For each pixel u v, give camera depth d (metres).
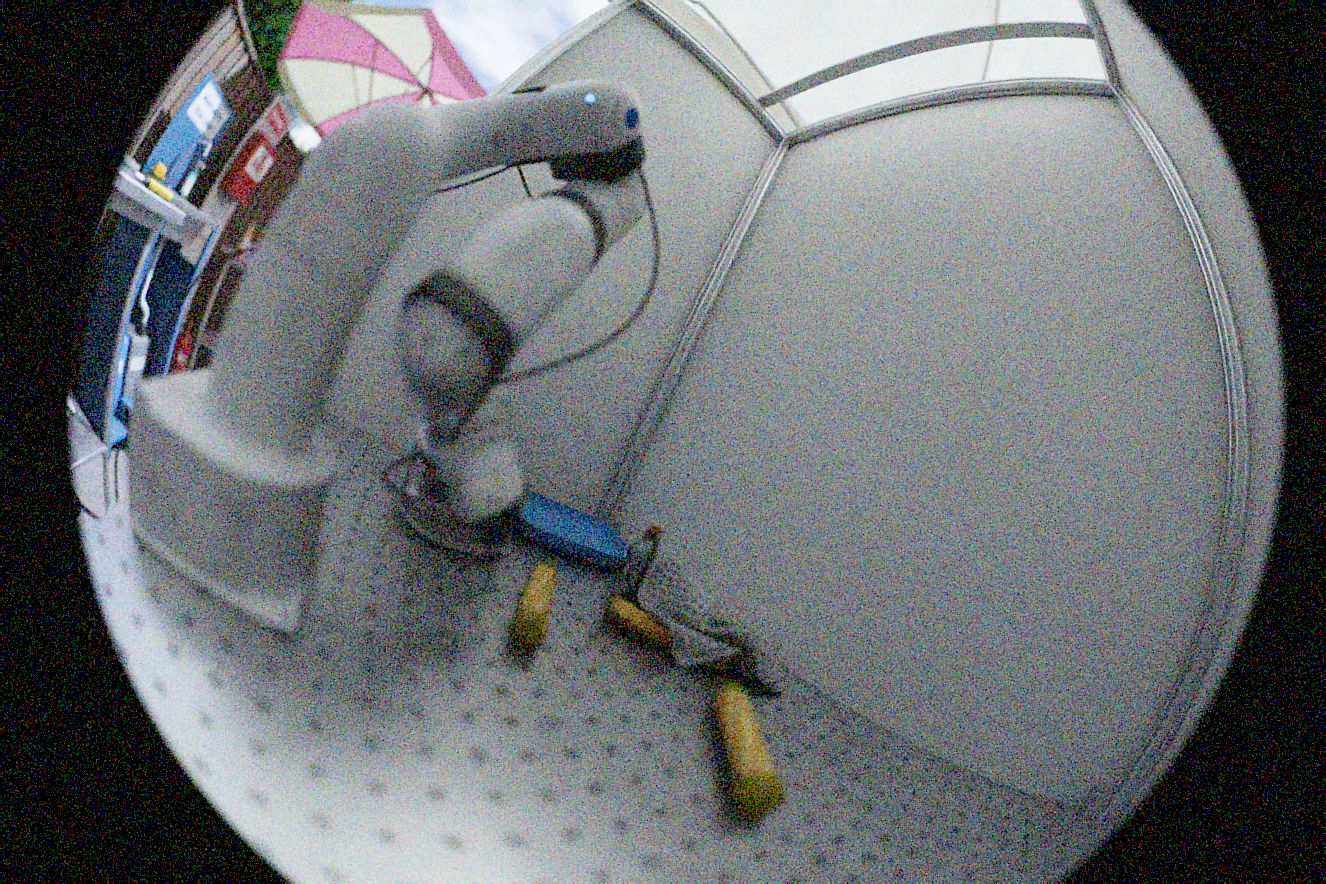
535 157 0.297
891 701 0.259
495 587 0.284
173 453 0.053
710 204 0.755
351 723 0.078
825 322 0.534
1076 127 0.234
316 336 0.124
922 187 0.474
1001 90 0.355
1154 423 0.149
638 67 0.585
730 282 0.760
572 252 0.230
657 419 0.729
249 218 0.962
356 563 0.189
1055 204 0.280
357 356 0.428
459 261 0.186
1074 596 0.174
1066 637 0.162
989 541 0.266
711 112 0.712
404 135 0.118
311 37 0.610
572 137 0.253
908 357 0.412
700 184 0.731
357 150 0.104
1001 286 0.336
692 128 0.692
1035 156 0.308
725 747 0.176
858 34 0.690
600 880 0.064
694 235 0.745
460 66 1.067
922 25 0.572
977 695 0.201
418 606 0.196
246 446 0.096
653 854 0.083
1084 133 0.222
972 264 0.375
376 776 0.062
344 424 0.415
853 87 0.885
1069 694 0.129
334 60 1.024
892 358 0.429
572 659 0.235
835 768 0.178
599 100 0.228
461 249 0.190
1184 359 0.118
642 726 0.187
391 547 0.240
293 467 0.124
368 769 0.062
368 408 0.450
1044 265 0.290
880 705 0.264
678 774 0.149
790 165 0.794
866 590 0.340
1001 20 0.397
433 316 0.176
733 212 0.796
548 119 0.245
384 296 0.439
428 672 0.144
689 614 0.323
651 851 0.085
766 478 0.502
